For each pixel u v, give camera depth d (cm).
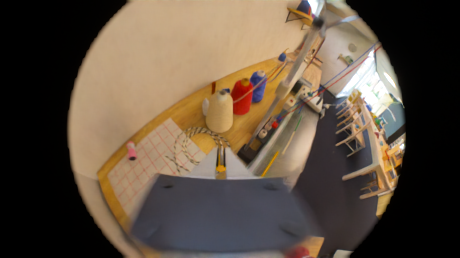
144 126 41.2
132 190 27.1
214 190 5.4
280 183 6.1
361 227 74.5
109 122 24.7
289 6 52.6
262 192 5.5
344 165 143.4
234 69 72.3
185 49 35.0
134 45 18.5
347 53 163.3
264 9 43.4
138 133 38.9
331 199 108.4
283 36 88.9
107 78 17.0
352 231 74.5
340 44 162.2
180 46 32.3
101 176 23.8
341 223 86.7
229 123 43.7
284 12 56.5
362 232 66.9
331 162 141.4
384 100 234.0
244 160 41.4
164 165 35.5
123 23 10.5
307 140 46.7
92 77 11.9
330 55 203.8
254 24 50.2
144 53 23.3
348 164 146.5
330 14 120.6
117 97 23.7
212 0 23.8
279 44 96.5
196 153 40.5
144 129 40.5
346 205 103.2
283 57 102.5
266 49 84.8
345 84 218.3
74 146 11.2
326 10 119.0
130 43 17.0
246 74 75.0
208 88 60.1
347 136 187.9
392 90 179.1
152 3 12.1
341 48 167.5
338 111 233.1
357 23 72.0
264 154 38.3
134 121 35.6
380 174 67.7
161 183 5.1
